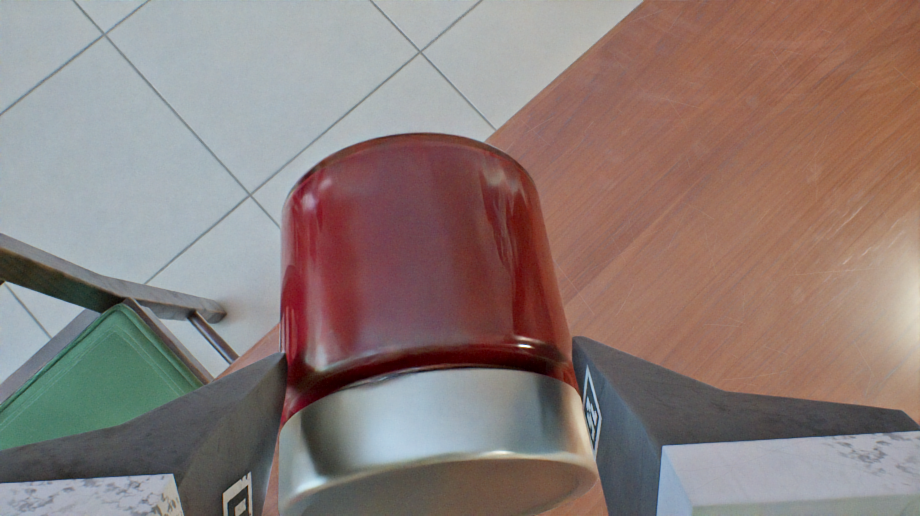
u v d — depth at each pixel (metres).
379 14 1.250
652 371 0.122
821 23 0.453
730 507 0.079
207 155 1.193
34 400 0.673
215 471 0.103
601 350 0.138
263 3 1.243
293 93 1.218
